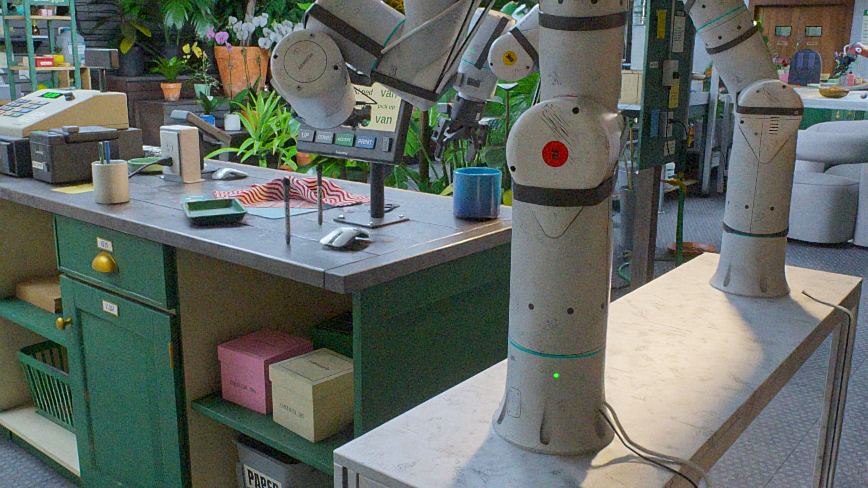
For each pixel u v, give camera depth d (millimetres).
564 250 940
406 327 1539
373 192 1788
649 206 4133
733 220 1624
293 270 1455
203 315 1852
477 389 1167
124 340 1949
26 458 2582
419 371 1593
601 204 934
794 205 5474
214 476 1949
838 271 4866
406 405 1577
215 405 1838
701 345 1348
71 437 2477
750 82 1628
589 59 961
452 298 1641
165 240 1705
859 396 3111
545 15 971
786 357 1298
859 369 3375
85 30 7262
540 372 982
